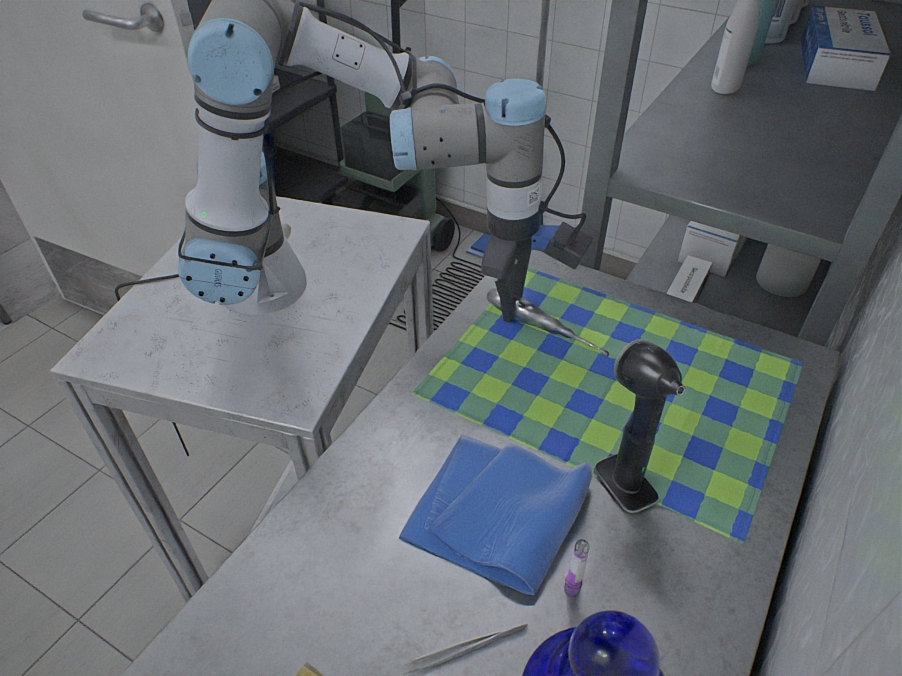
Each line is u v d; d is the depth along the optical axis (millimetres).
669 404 821
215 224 756
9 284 2411
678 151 1060
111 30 1437
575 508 683
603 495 730
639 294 970
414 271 1124
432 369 863
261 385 880
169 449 1897
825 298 941
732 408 817
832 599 484
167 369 899
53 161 1843
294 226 1136
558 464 759
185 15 1348
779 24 1347
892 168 802
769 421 803
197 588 1302
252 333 950
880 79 1255
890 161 798
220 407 853
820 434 860
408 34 2295
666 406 818
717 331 915
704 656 610
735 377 853
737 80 1192
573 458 764
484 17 2120
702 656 610
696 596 650
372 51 765
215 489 1804
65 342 2201
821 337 979
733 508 718
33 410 1996
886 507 445
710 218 959
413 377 853
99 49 1489
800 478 746
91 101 1612
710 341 899
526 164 738
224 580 660
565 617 635
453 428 795
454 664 604
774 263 1470
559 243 793
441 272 2471
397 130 709
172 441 1917
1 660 1488
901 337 615
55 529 1717
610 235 2367
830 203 956
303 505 720
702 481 742
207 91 650
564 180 2328
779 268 1465
